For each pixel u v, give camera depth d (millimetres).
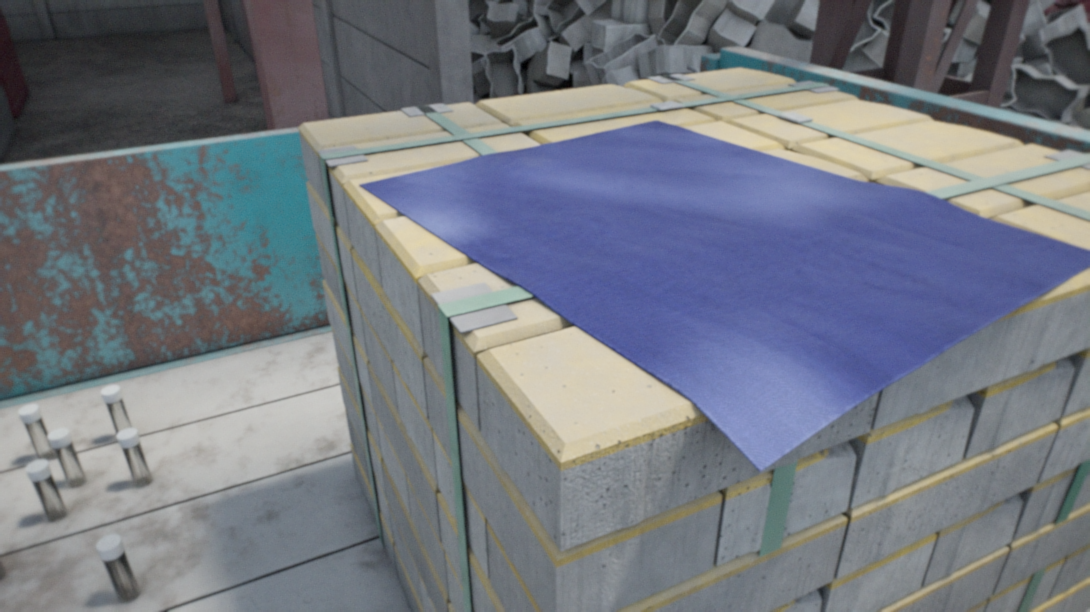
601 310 435
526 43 3531
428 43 2664
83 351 1215
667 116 809
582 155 688
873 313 428
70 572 891
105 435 1116
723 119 804
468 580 531
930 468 486
